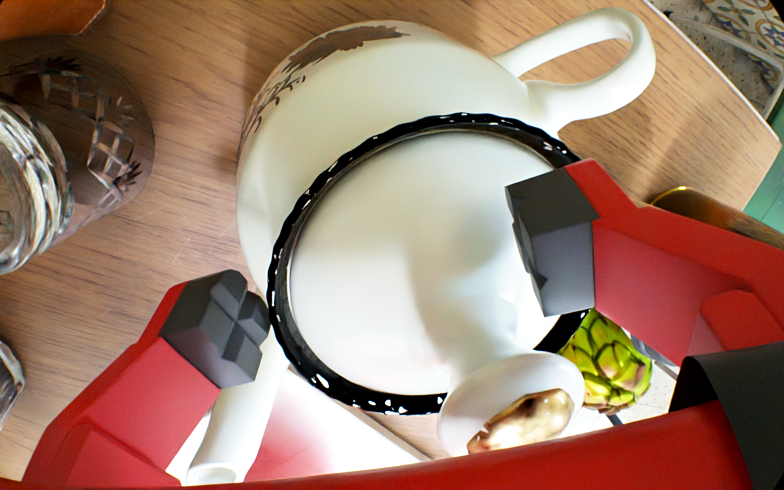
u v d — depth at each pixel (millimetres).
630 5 187
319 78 95
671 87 213
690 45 203
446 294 73
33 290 205
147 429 64
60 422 55
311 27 171
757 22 793
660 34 197
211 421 117
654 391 1707
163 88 171
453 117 69
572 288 58
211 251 214
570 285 57
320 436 283
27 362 226
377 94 90
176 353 68
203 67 171
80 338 225
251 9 163
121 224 197
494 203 74
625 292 51
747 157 248
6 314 208
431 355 76
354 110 89
